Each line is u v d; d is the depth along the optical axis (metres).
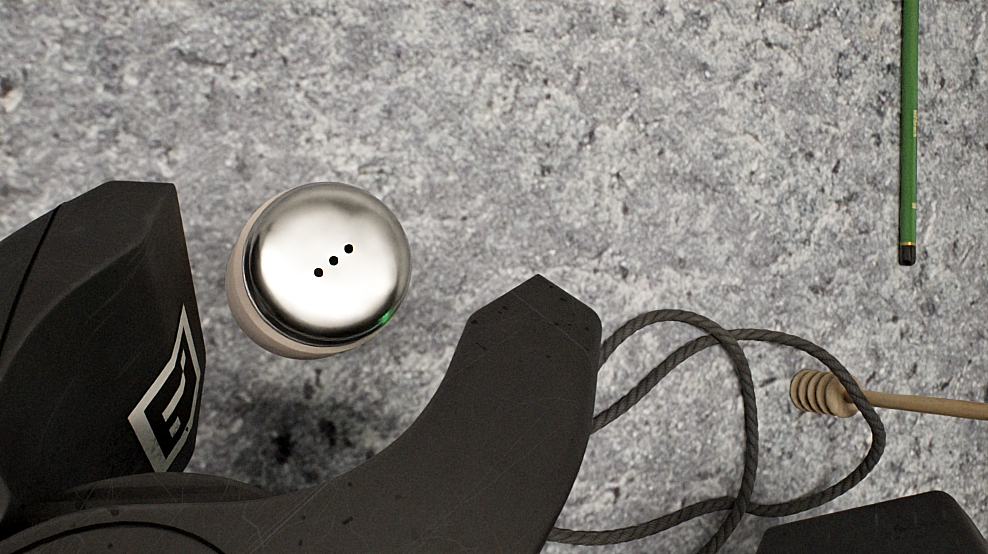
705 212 0.319
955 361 0.365
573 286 0.295
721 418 0.316
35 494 0.102
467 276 0.280
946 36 0.377
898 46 0.365
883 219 0.355
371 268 0.159
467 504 0.090
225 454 0.247
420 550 0.084
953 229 0.370
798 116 0.341
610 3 0.309
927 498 0.208
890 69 0.362
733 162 0.326
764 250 0.329
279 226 0.153
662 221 0.311
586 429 0.108
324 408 0.259
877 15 0.362
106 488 0.096
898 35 0.366
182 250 0.151
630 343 0.303
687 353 0.305
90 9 0.241
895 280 0.355
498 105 0.289
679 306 0.312
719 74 0.327
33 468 0.101
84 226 0.121
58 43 0.237
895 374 0.351
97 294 0.112
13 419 0.095
